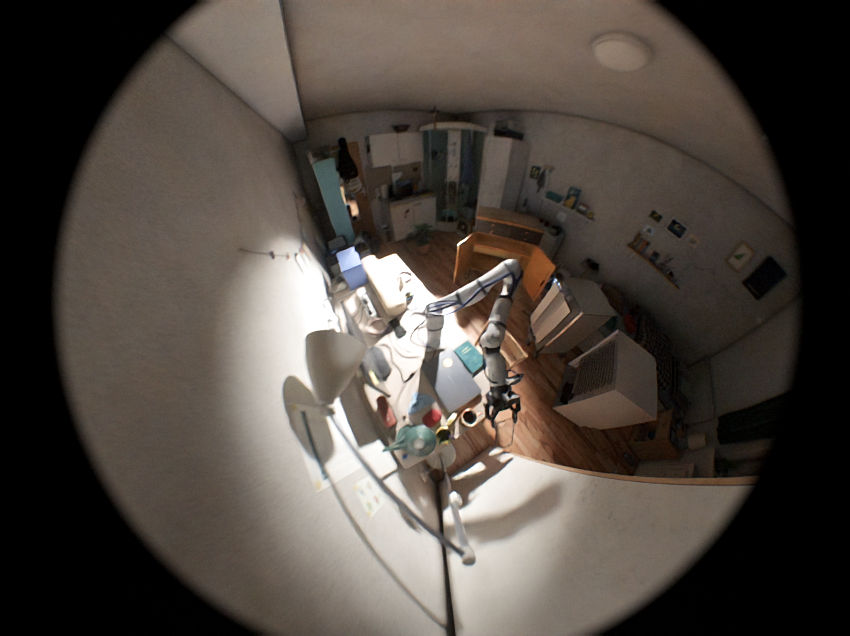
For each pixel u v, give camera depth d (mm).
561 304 1143
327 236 2847
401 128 1971
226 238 233
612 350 869
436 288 2374
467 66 589
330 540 90
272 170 631
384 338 1061
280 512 77
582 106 665
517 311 2065
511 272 612
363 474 339
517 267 614
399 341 1045
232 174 249
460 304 726
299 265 797
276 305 418
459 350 981
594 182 1267
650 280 1070
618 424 668
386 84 893
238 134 241
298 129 1007
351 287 1335
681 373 583
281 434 196
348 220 1894
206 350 126
